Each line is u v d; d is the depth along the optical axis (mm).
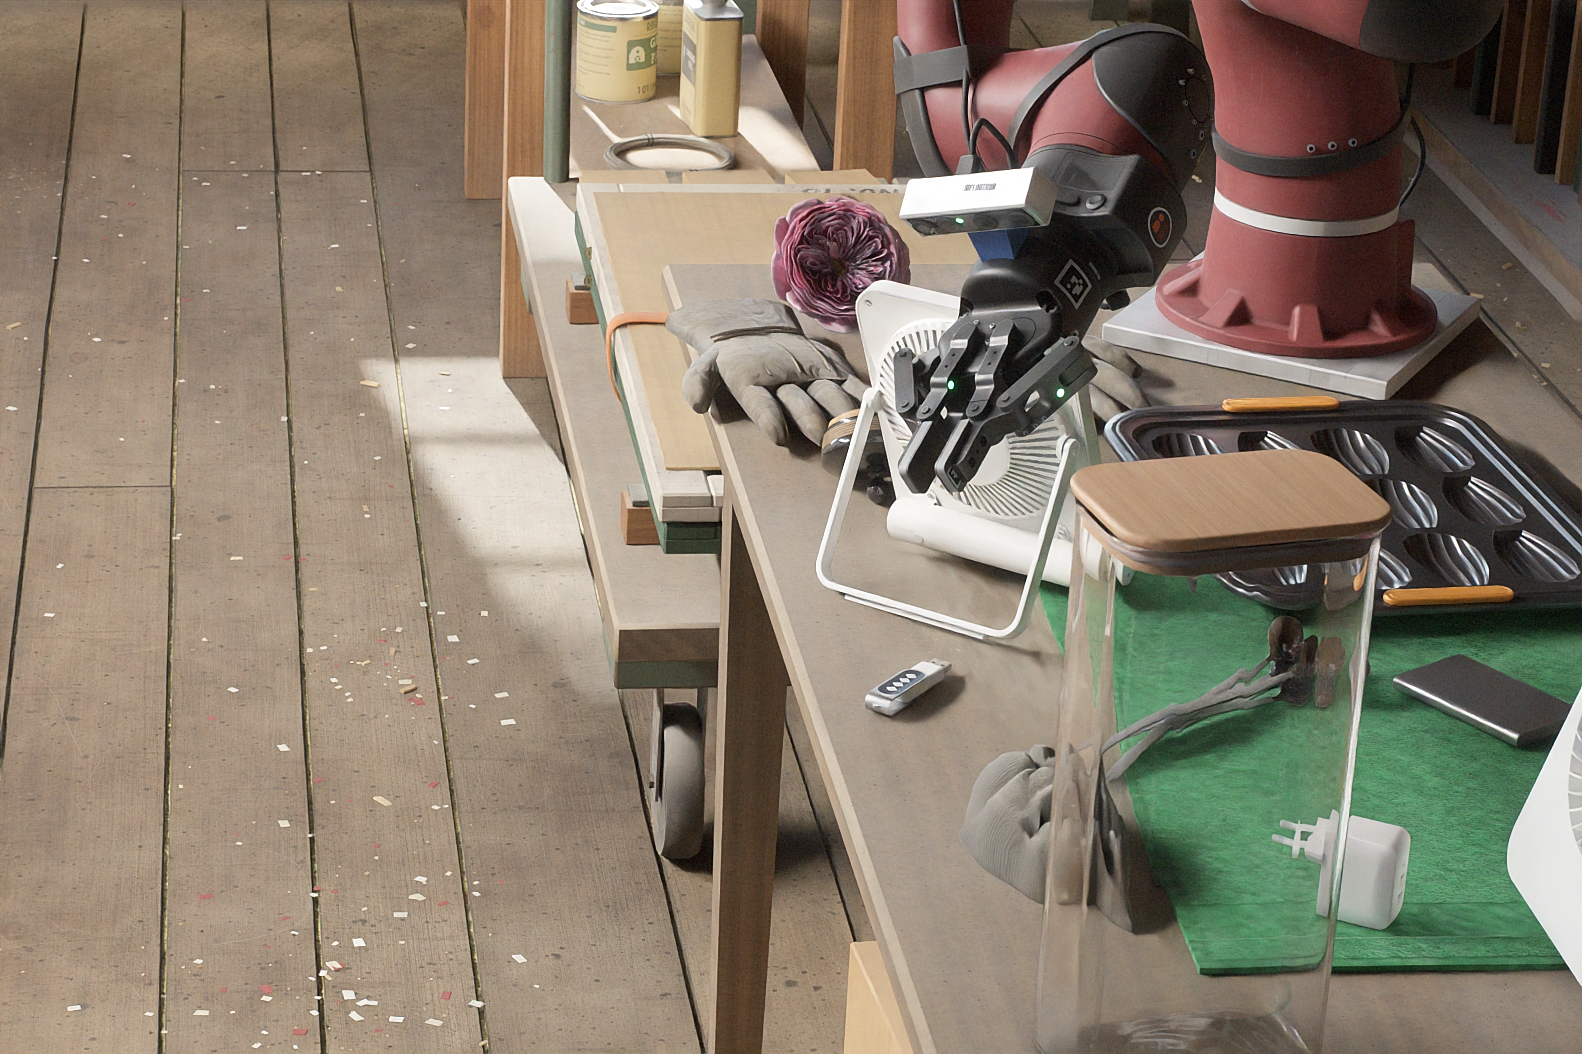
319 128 5785
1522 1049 1873
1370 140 2731
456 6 6467
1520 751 2178
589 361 3948
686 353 2771
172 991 3365
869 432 2464
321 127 5790
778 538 2429
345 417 4676
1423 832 2078
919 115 2305
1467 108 6016
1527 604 2333
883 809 2083
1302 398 2634
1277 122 2727
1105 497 1718
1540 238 5442
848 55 4720
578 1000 3383
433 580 4226
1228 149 2756
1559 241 5404
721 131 5012
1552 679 2274
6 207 5365
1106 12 6573
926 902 1986
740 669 2958
